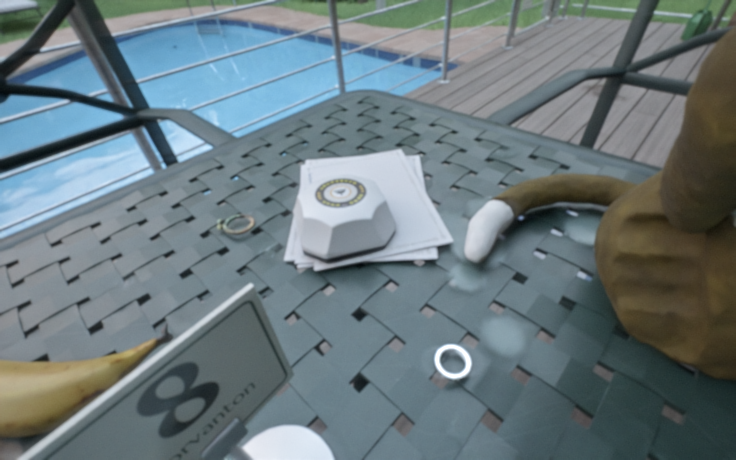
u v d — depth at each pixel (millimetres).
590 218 296
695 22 2819
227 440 113
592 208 309
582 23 3581
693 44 668
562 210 310
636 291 203
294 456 173
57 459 73
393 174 360
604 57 2750
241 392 112
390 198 329
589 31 3341
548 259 268
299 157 415
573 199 296
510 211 274
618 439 175
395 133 444
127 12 6712
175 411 93
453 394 197
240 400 113
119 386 78
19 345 242
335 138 447
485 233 258
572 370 202
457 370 207
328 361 218
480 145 406
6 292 281
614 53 2806
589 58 2756
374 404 196
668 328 194
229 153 434
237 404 113
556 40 3188
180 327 243
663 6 4100
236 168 405
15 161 653
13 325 255
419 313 240
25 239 331
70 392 180
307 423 191
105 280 283
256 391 118
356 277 267
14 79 3919
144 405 84
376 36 3939
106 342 240
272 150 432
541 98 641
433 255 273
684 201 125
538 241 283
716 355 180
